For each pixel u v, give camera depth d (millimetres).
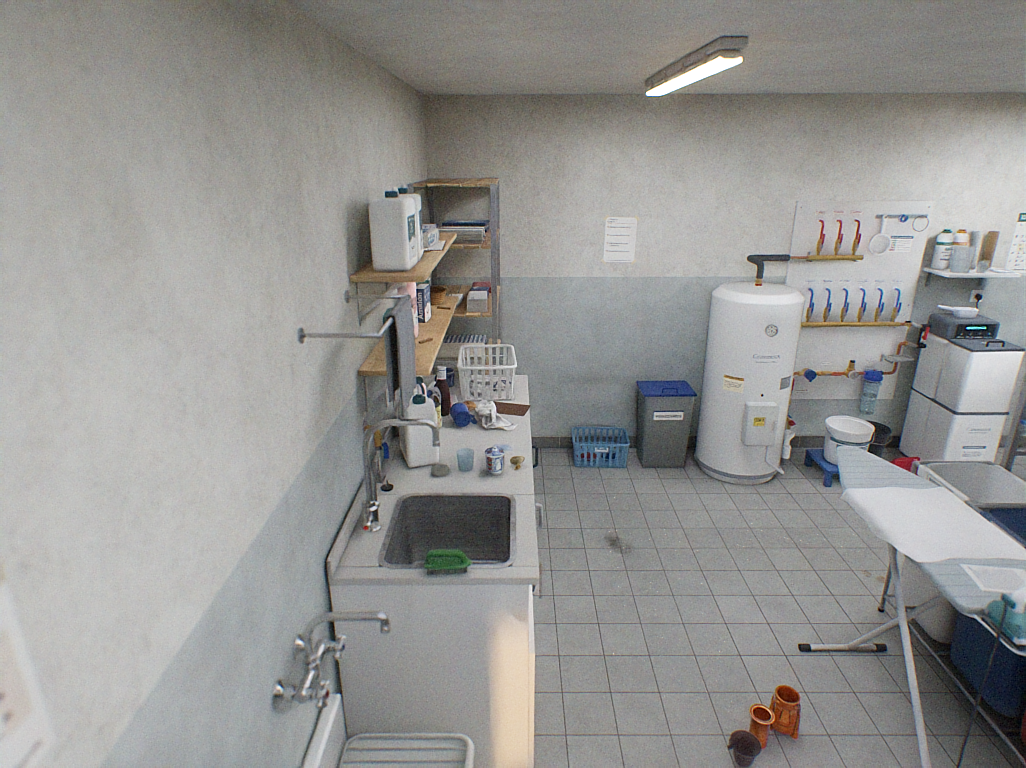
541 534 3650
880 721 2445
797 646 2816
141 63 957
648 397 4212
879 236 4192
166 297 1023
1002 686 2309
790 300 3793
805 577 3275
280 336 1519
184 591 1077
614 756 2303
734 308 3859
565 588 3195
